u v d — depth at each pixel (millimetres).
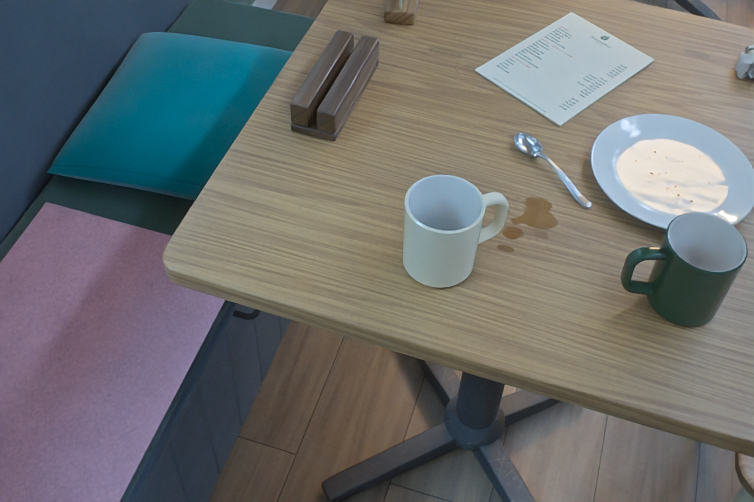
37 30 1396
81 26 1507
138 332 1244
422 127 1112
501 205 929
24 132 1412
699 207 1018
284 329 1733
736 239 880
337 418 1679
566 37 1241
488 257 972
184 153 1365
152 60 1496
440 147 1088
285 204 1020
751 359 886
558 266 965
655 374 873
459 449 1639
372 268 959
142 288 1296
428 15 1275
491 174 1058
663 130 1102
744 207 1007
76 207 1407
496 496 1577
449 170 1062
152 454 1168
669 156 1075
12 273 1310
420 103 1143
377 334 907
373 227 998
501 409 1627
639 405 849
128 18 1644
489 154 1082
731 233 885
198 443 1383
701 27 1272
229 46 1528
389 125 1114
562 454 1634
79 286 1296
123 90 1450
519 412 1642
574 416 1689
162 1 1750
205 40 1546
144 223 1386
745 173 1047
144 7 1690
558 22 1265
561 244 986
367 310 921
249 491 1576
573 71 1189
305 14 2556
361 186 1041
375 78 1176
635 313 923
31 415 1151
